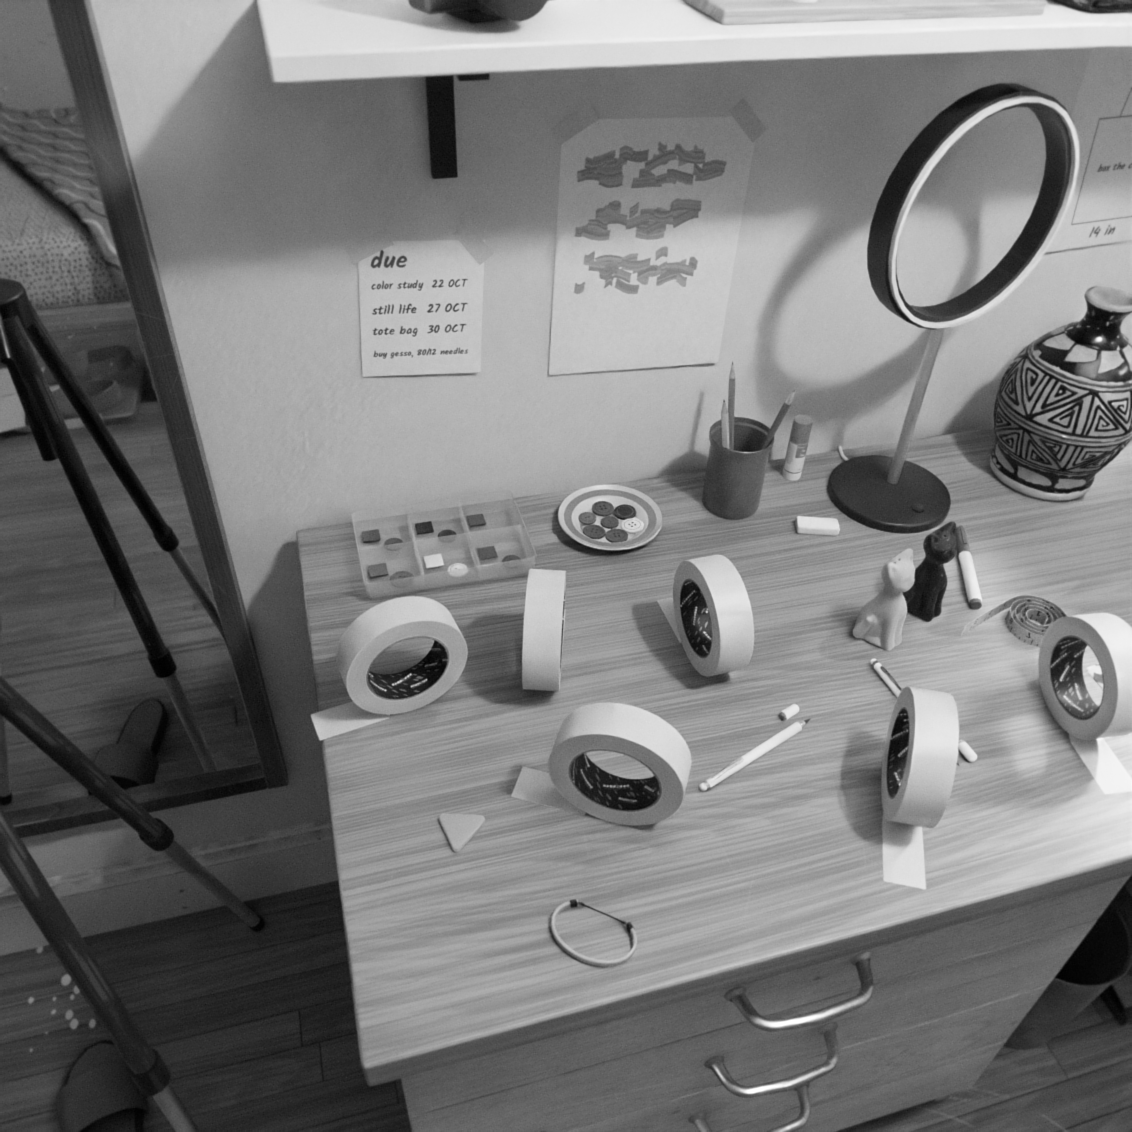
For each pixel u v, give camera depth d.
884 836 0.852
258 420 1.067
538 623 0.893
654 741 0.785
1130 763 0.920
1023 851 0.844
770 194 1.062
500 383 1.121
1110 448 1.156
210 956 1.527
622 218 1.031
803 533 1.166
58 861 1.436
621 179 1.004
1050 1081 1.419
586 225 1.025
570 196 1.001
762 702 0.965
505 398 1.136
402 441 1.135
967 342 1.275
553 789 0.880
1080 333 1.133
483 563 1.111
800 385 1.244
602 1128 1.022
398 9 0.780
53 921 0.869
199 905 1.574
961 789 0.892
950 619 1.063
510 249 1.020
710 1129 1.068
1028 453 1.191
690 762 0.823
